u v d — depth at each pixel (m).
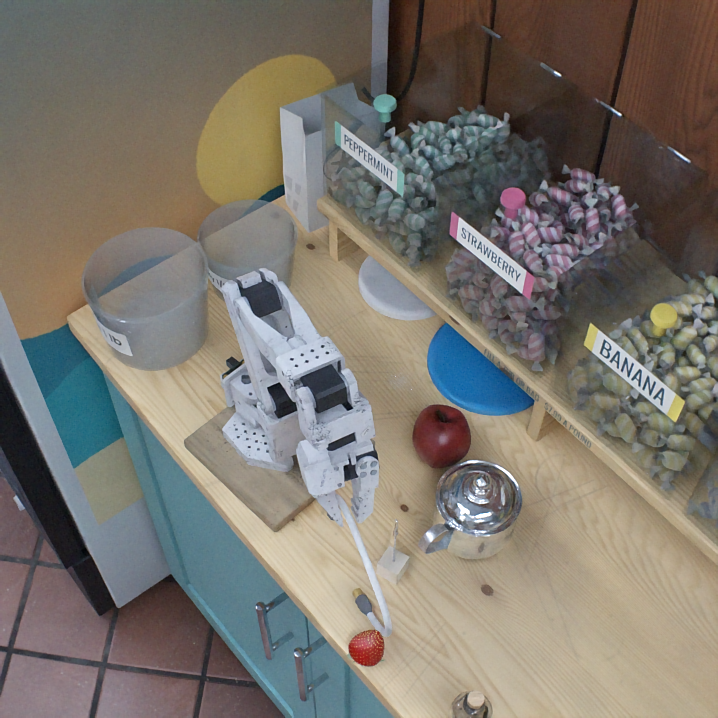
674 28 0.986
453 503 0.984
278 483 1.085
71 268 1.239
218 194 1.336
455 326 1.127
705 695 0.940
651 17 1.003
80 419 1.446
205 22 1.125
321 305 1.266
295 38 1.238
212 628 1.931
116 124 1.138
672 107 1.048
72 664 1.876
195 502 1.358
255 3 1.156
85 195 1.177
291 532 1.065
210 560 1.506
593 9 1.065
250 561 1.270
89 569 1.738
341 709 1.277
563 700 0.943
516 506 0.993
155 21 1.076
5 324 1.223
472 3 1.224
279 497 1.074
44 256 1.195
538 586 1.022
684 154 1.071
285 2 1.186
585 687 0.951
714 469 0.993
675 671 0.958
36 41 0.989
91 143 1.131
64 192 1.151
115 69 1.084
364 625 0.997
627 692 0.946
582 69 1.131
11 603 1.955
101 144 1.142
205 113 1.222
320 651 1.185
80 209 1.186
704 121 1.021
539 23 1.147
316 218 1.334
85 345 1.243
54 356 1.322
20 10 0.951
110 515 1.664
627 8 1.025
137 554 1.809
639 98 1.082
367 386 1.186
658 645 0.976
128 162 1.189
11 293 1.196
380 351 1.219
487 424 1.151
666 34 0.999
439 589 1.022
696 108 1.021
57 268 1.223
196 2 1.096
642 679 0.954
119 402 1.389
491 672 0.963
